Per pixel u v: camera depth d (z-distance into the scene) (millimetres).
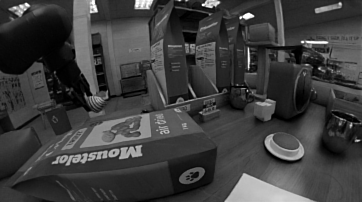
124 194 137
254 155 233
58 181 104
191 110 457
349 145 117
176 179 152
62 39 162
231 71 579
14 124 1647
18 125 1799
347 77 2725
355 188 67
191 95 472
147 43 4321
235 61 543
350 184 77
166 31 357
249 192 146
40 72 2635
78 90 291
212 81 551
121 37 3811
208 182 181
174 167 145
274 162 199
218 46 472
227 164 223
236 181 181
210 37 496
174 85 423
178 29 379
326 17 2546
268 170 185
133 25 3854
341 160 126
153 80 464
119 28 3663
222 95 517
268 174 177
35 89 2657
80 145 160
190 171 154
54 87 3065
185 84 446
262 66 566
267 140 262
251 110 468
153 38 464
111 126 227
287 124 324
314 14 2714
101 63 3487
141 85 4686
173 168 145
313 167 150
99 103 362
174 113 272
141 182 137
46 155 138
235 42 513
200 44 567
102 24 3324
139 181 136
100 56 3652
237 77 574
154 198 160
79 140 175
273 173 175
